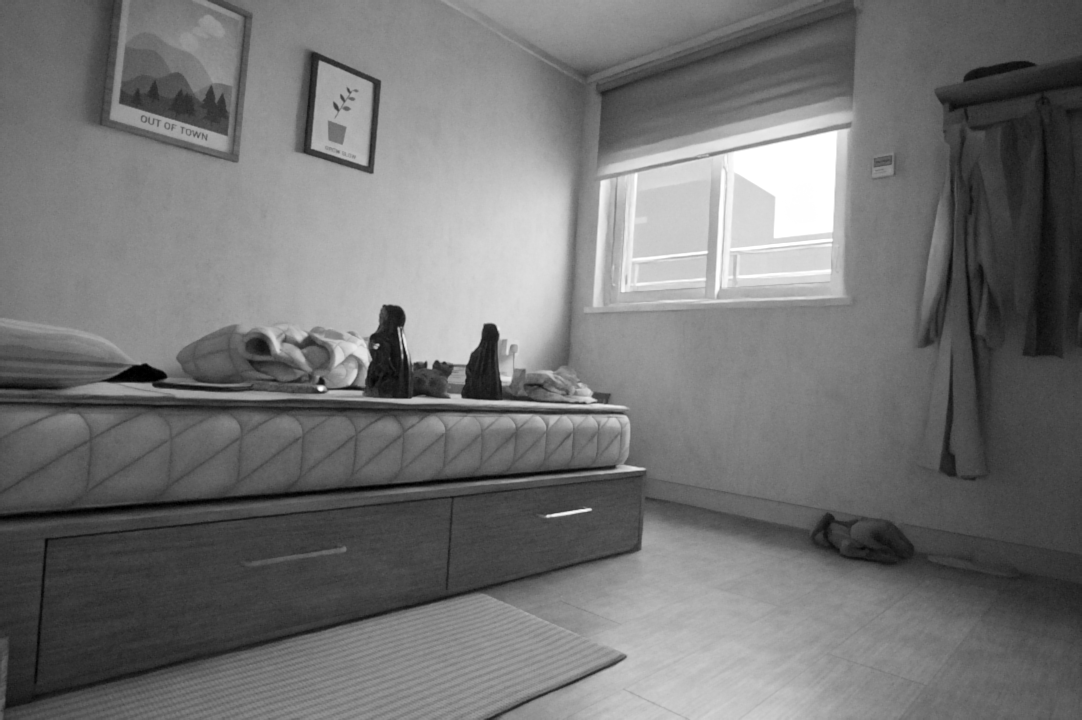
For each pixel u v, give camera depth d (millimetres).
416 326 2855
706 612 1560
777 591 1763
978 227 2128
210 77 2195
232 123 2252
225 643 1180
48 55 1874
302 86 2448
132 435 1077
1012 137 2096
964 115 2263
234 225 2277
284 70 2396
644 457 3203
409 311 2826
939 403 2190
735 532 2481
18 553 941
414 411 1533
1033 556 2099
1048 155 2027
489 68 3136
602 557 2001
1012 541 2151
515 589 1642
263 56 2337
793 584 1838
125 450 1069
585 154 3629
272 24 2358
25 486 972
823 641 1417
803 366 2689
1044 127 2038
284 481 1273
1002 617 1648
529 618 1430
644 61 3366
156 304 2101
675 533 2400
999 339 2152
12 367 994
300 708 992
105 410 1068
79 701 957
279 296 2401
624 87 3454
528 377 2052
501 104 3199
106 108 1967
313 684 1071
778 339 2773
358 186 2632
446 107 2951
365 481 1415
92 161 1962
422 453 1511
